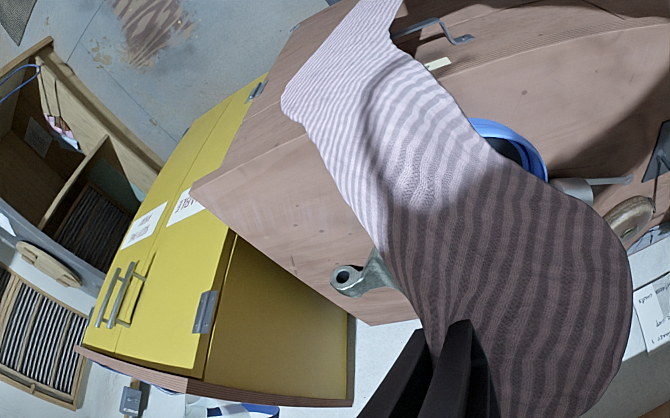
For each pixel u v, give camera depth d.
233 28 0.877
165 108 1.140
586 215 0.053
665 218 0.286
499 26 0.212
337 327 0.630
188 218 0.517
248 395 0.316
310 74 0.174
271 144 0.240
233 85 1.070
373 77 0.110
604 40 0.122
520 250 0.056
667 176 0.211
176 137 1.279
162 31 0.851
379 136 0.079
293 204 0.290
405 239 0.057
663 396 0.189
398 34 0.225
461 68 0.172
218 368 0.308
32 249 0.679
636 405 0.225
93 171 1.266
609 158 0.210
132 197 1.444
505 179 0.070
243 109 0.783
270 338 0.417
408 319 0.602
